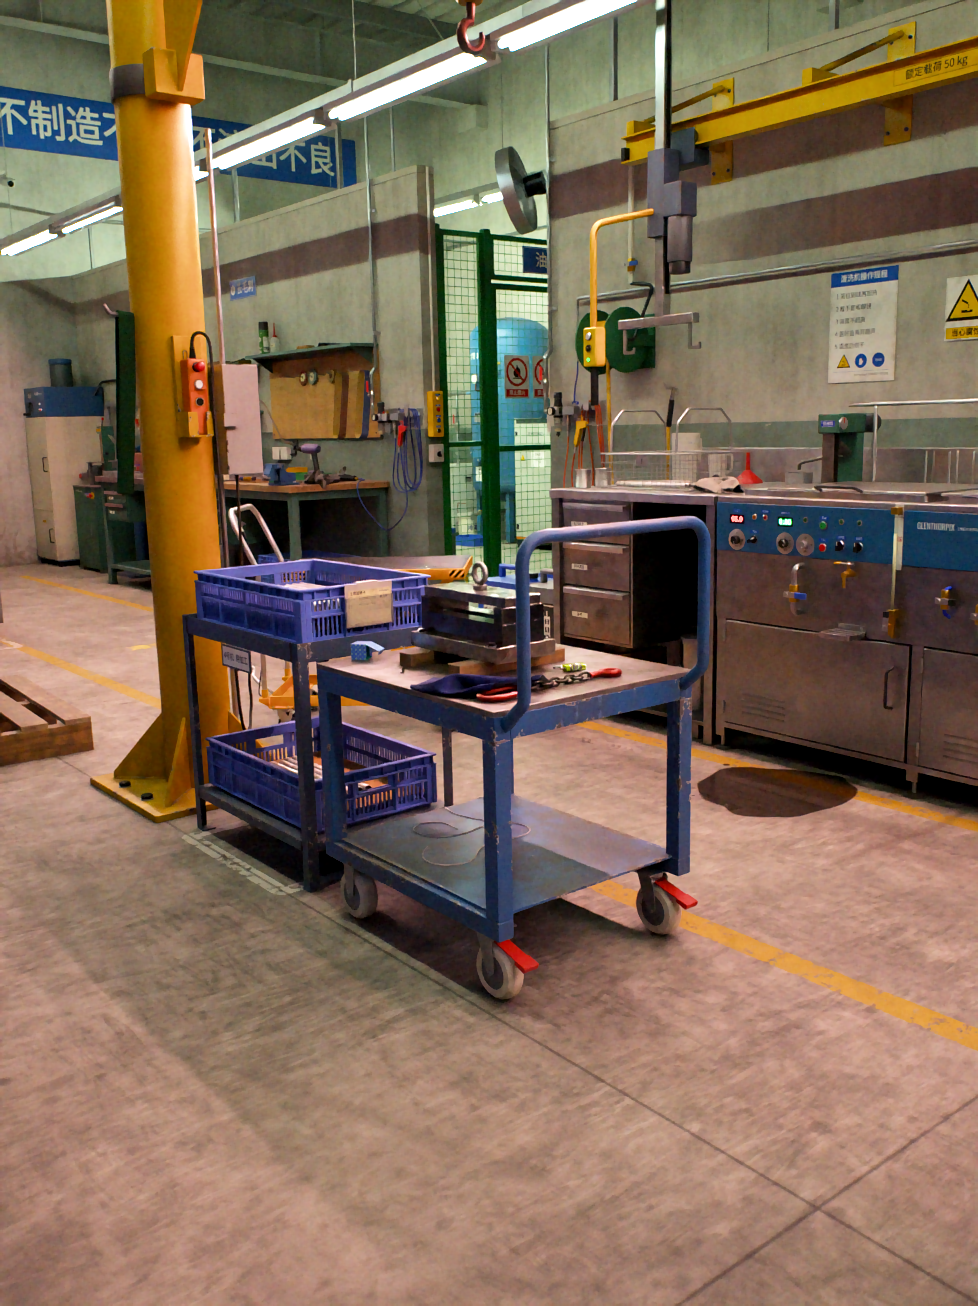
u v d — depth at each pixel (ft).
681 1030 7.424
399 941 8.805
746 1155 6.146
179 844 10.989
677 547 15.084
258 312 26.811
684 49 33.212
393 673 8.518
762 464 16.025
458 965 8.390
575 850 8.800
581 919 9.123
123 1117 6.615
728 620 13.388
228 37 34.552
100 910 9.504
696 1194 5.845
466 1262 5.406
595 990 7.974
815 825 11.115
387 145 41.540
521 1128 6.427
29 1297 5.248
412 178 21.660
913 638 11.582
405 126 41.891
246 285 27.041
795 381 15.743
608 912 9.242
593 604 15.258
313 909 9.428
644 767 13.111
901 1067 6.945
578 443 18.679
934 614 11.368
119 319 11.539
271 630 9.965
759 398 16.241
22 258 34.454
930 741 11.584
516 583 7.046
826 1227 5.585
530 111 38.408
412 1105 6.669
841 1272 5.289
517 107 38.862
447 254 42.799
